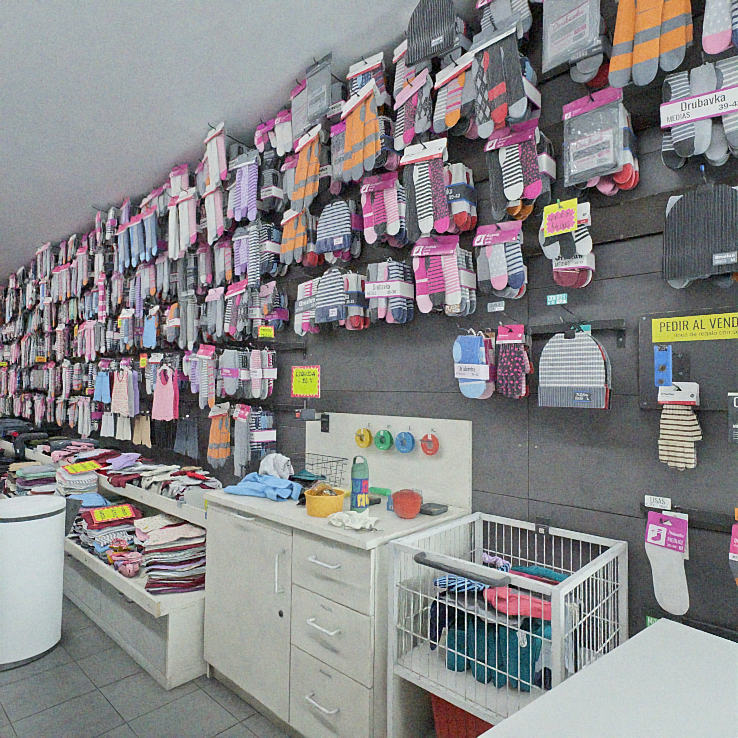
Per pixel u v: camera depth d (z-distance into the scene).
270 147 2.714
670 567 1.329
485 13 1.798
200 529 2.379
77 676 2.136
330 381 2.493
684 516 1.397
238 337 2.913
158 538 2.305
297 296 2.678
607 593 1.567
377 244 2.180
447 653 1.452
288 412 2.717
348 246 2.230
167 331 3.295
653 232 1.504
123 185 3.682
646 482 1.504
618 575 1.477
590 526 1.610
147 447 3.938
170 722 1.850
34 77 2.407
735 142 1.264
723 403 1.367
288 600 1.754
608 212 1.595
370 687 1.481
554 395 1.562
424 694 1.673
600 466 1.596
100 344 4.170
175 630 2.073
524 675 1.265
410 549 1.436
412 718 1.624
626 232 1.555
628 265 1.562
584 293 1.652
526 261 1.797
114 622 2.443
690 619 1.390
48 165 3.364
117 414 4.132
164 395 3.193
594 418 1.614
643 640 0.984
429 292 1.871
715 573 1.378
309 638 1.670
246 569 1.939
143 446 3.990
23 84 2.464
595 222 1.621
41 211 4.251
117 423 4.018
